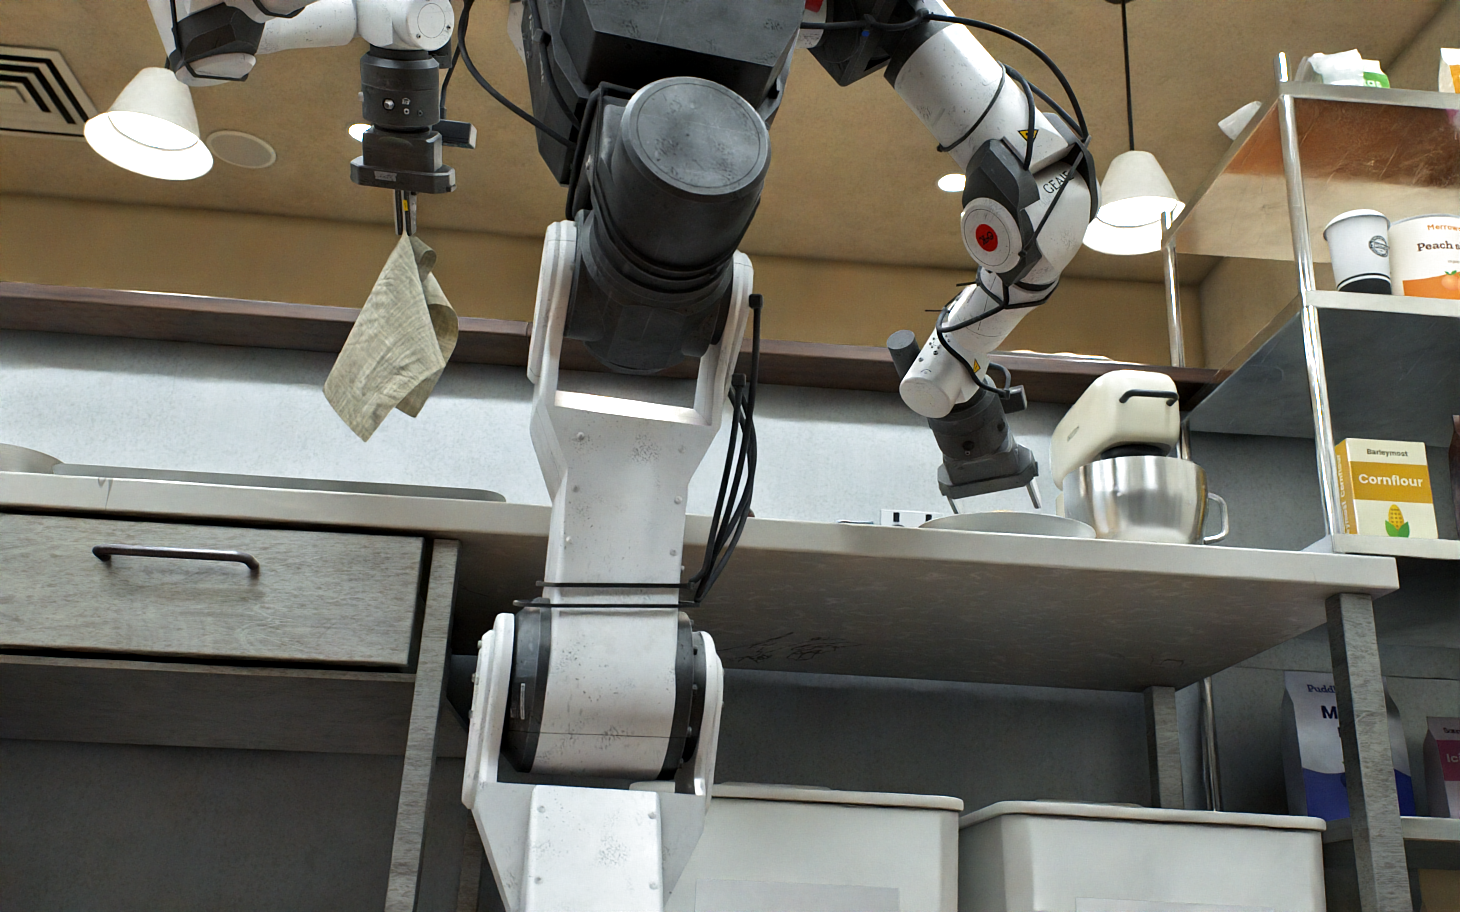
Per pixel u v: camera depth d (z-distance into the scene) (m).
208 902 2.066
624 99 1.102
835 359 2.340
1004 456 1.618
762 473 2.388
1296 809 2.096
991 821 1.609
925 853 1.522
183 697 1.660
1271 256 2.594
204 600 1.501
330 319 2.277
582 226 1.100
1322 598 1.673
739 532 1.180
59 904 2.048
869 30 1.302
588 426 1.117
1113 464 1.883
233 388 2.356
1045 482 2.430
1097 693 2.302
